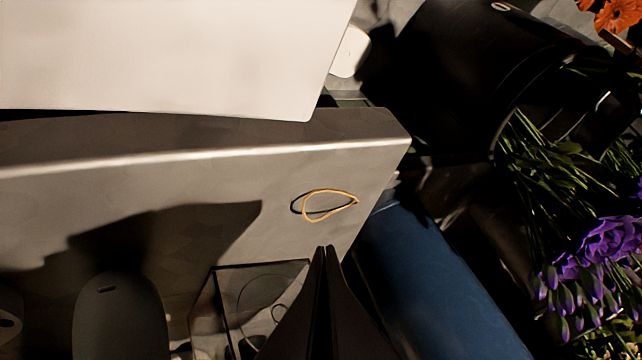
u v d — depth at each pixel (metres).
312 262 0.126
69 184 0.120
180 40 0.074
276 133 0.156
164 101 0.084
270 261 0.231
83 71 0.070
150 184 0.137
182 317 0.247
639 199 0.420
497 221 0.624
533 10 0.639
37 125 0.122
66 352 0.223
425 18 0.527
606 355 0.524
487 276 0.796
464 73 0.462
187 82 0.082
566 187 0.402
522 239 0.579
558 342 0.519
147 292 0.158
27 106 0.069
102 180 0.125
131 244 0.161
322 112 0.179
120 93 0.077
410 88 0.686
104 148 0.123
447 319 0.376
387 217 0.468
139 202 0.142
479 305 0.386
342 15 0.085
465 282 0.407
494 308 0.395
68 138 0.122
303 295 0.109
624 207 0.409
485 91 0.432
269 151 0.150
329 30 0.087
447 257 0.430
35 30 0.059
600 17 0.440
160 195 0.144
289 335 0.094
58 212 0.128
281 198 0.179
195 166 0.139
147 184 0.136
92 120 0.132
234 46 0.080
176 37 0.073
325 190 0.187
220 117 0.154
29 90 0.067
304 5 0.079
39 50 0.062
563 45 0.376
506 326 0.379
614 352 0.519
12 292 0.147
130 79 0.076
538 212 0.424
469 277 0.418
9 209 0.116
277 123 0.162
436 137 0.597
